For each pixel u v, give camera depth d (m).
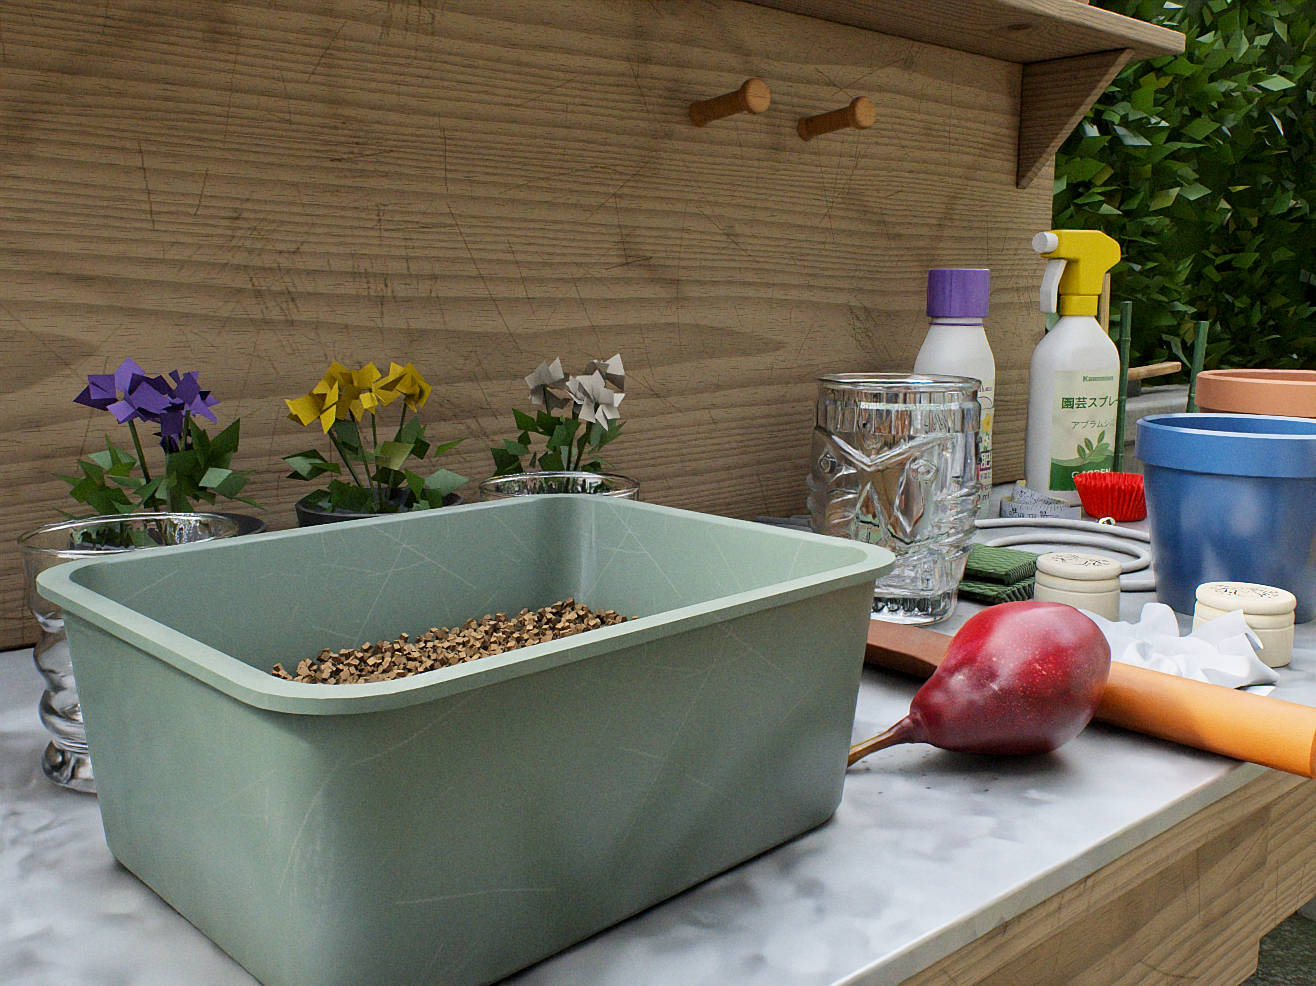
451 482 0.692
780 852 0.426
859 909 0.387
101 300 0.663
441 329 0.803
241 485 0.635
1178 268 1.765
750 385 0.998
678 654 0.366
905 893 0.398
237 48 0.693
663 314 0.927
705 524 0.512
